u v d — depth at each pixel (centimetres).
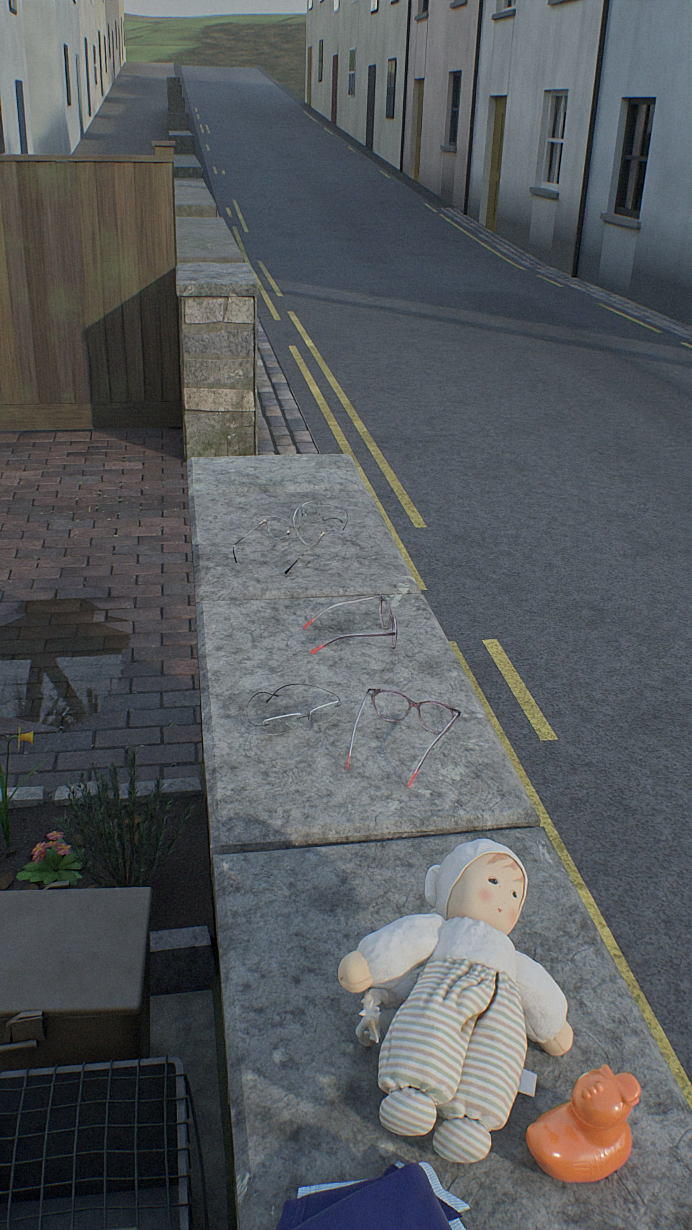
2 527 449.0
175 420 586.6
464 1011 82.2
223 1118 188.7
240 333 511.2
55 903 184.3
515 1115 86.7
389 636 166.8
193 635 362.6
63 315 549.3
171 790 262.9
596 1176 79.7
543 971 92.5
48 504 474.3
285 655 159.3
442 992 82.9
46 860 235.5
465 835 121.4
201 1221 170.1
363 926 107.2
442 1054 79.8
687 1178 81.4
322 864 115.9
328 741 138.3
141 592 392.6
